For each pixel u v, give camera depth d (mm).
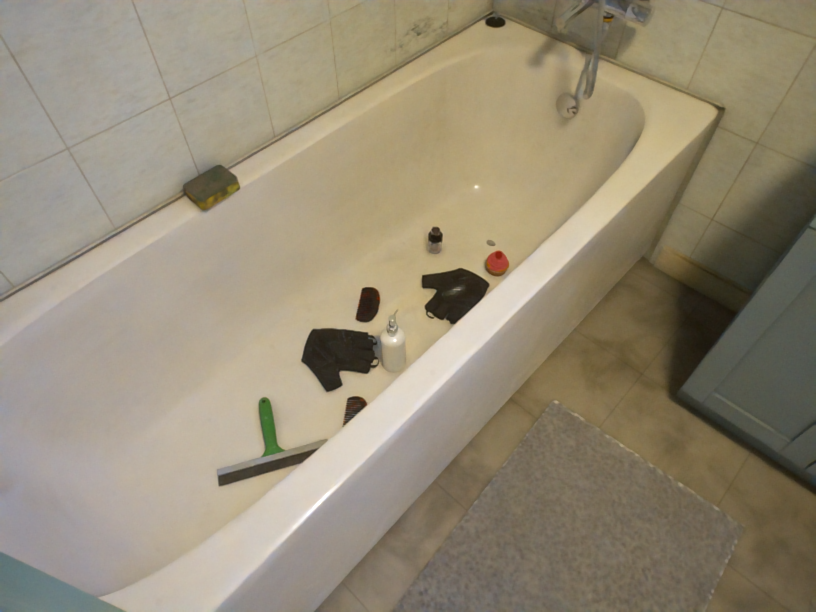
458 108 1632
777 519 1347
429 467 1237
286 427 1354
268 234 1366
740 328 1200
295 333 1511
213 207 1207
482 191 1806
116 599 754
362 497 995
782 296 1091
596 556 1295
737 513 1355
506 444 1458
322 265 1562
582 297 1443
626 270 1695
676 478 1405
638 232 1510
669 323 1679
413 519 1348
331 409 1382
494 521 1341
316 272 1557
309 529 882
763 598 1249
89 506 1142
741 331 1203
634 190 1214
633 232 1462
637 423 1491
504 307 1032
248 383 1424
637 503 1365
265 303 1472
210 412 1376
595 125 1538
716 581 1264
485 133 1730
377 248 1675
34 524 949
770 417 1299
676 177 1476
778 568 1285
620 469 1414
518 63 1583
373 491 1024
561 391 1547
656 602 1241
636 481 1397
